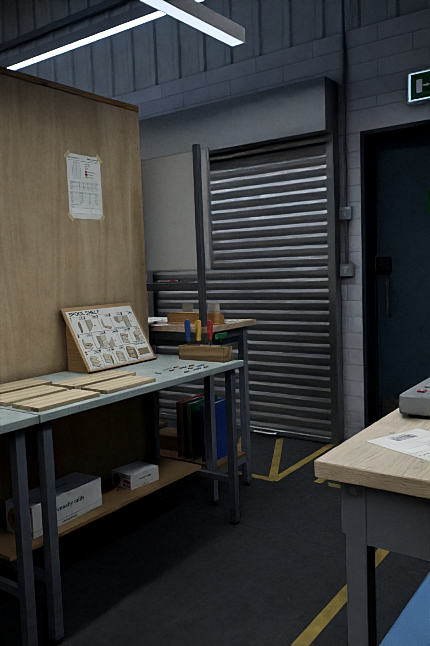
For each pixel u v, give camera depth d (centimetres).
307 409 424.6
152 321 347.7
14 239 252.0
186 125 448.2
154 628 209.0
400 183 395.4
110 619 215.4
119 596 230.3
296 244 421.8
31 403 200.8
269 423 444.9
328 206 399.5
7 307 249.9
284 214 426.5
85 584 240.2
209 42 460.5
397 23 371.1
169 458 334.8
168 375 252.7
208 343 306.2
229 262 456.4
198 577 242.1
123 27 358.5
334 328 405.1
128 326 296.0
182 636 203.9
